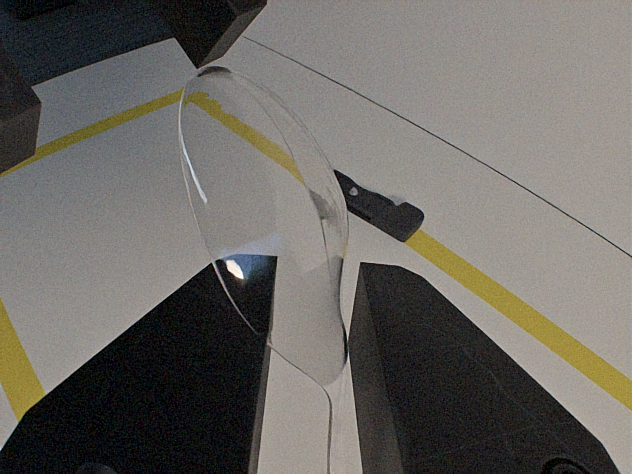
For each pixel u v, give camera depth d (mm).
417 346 82
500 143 543
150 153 554
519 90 489
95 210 478
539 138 499
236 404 65
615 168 443
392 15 567
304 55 732
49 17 3168
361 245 462
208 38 106
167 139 576
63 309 386
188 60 746
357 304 110
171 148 563
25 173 518
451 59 536
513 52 471
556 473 56
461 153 589
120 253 437
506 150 541
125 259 432
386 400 70
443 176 551
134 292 405
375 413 78
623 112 409
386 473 65
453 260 454
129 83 683
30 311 382
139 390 66
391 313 92
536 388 73
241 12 97
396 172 551
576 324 404
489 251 466
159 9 110
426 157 577
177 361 73
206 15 102
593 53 404
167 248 445
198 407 64
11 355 349
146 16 3122
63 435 56
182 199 497
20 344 357
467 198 524
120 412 61
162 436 58
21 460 51
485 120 543
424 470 56
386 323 88
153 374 69
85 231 455
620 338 393
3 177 511
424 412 67
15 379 334
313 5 660
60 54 2647
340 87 697
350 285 425
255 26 788
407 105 626
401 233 458
